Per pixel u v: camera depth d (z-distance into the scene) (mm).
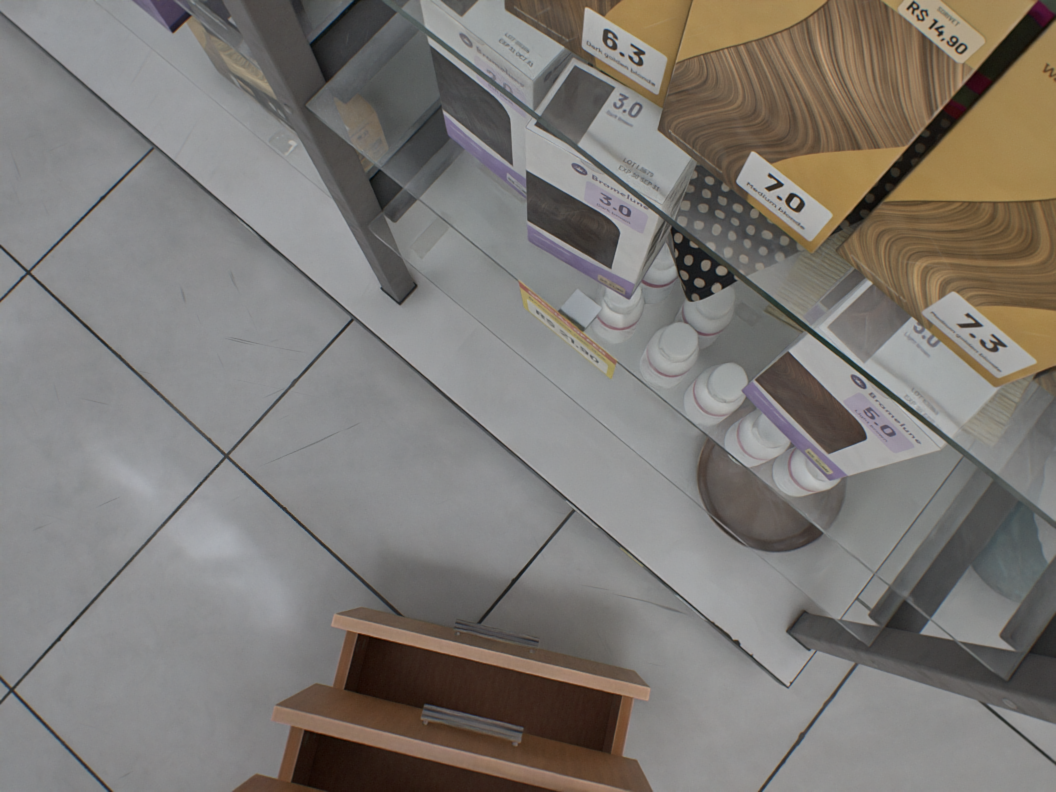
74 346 1230
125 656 1142
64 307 1242
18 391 1217
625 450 1063
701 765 1109
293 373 1219
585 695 1039
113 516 1180
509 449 1065
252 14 521
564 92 452
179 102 1164
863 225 315
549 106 451
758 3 251
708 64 293
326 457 1195
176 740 1120
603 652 1139
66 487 1189
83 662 1141
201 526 1176
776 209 336
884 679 1129
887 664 745
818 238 330
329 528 1175
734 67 284
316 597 1156
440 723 839
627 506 1049
